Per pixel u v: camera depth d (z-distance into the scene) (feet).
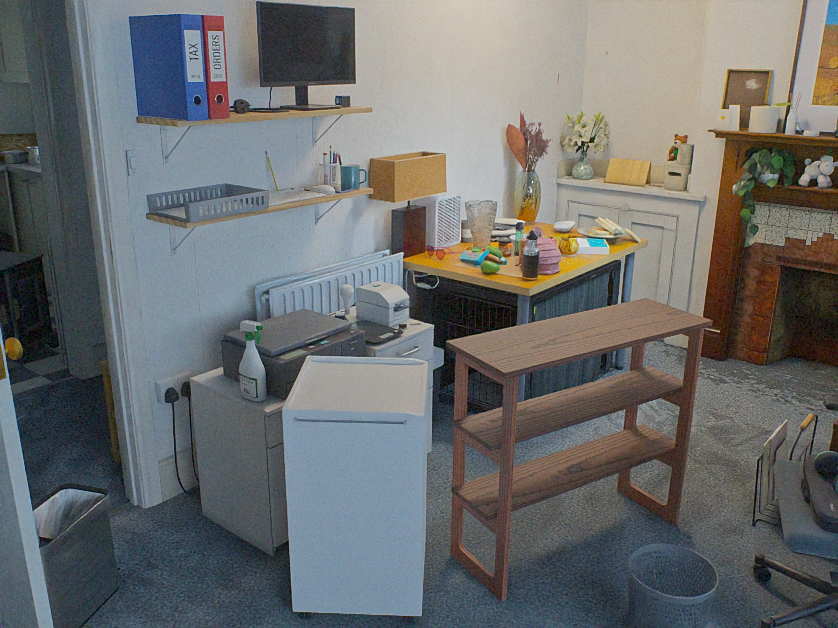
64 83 12.217
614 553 8.917
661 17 14.812
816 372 14.102
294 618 7.842
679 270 14.938
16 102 19.154
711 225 14.398
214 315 9.957
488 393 12.933
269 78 9.212
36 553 5.981
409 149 12.261
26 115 19.409
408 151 12.253
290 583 8.364
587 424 12.046
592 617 7.891
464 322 13.547
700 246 14.626
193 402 9.082
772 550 8.979
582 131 15.307
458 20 12.537
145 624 7.727
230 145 9.600
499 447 7.683
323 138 10.786
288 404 7.145
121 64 8.280
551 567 8.666
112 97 8.222
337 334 9.169
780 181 13.410
